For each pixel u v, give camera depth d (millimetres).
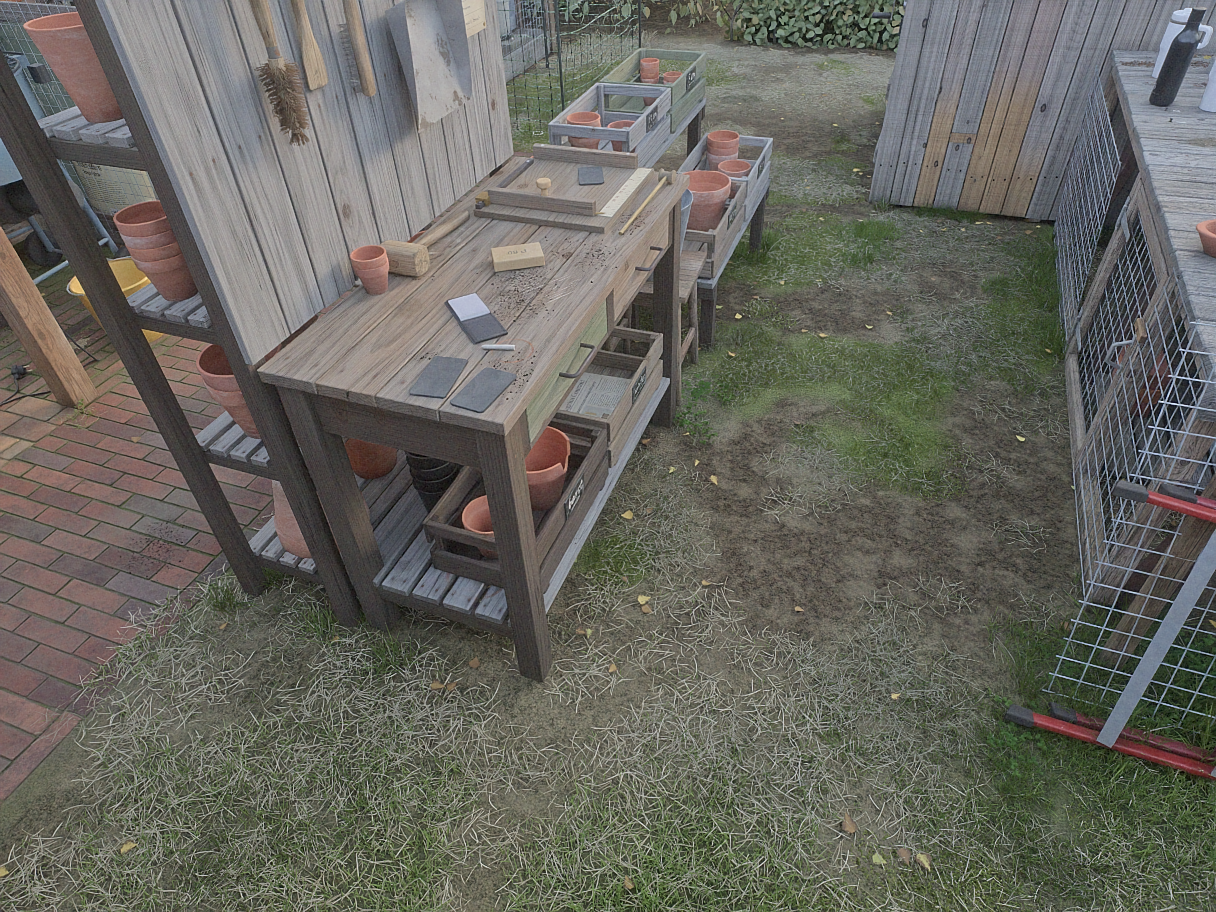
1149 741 1660
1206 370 1558
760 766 1669
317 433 1552
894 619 1947
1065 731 1671
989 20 3111
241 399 1683
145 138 1201
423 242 1759
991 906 1461
